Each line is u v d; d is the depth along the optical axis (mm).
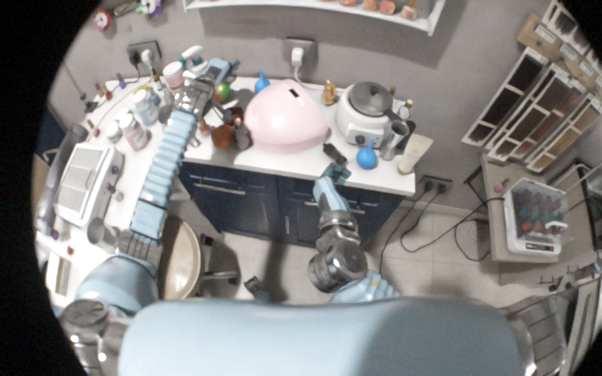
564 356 143
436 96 818
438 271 1400
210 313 142
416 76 761
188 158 681
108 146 581
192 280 812
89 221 494
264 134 660
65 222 526
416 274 1382
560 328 169
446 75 731
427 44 648
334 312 159
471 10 508
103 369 108
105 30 537
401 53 695
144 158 656
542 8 401
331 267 373
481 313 155
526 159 935
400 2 535
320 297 1284
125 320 156
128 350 108
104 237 474
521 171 1011
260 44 714
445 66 702
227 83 709
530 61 536
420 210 1546
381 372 116
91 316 141
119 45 646
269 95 673
